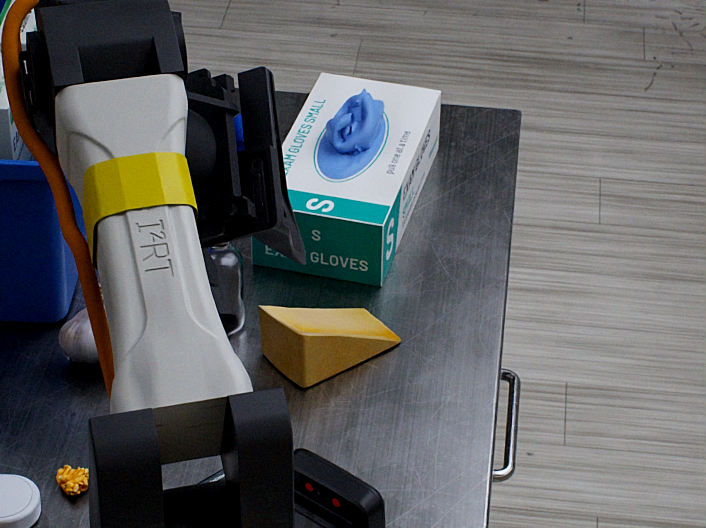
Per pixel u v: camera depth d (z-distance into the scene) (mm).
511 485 2809
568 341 3095
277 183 1087
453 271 1687
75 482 1435
